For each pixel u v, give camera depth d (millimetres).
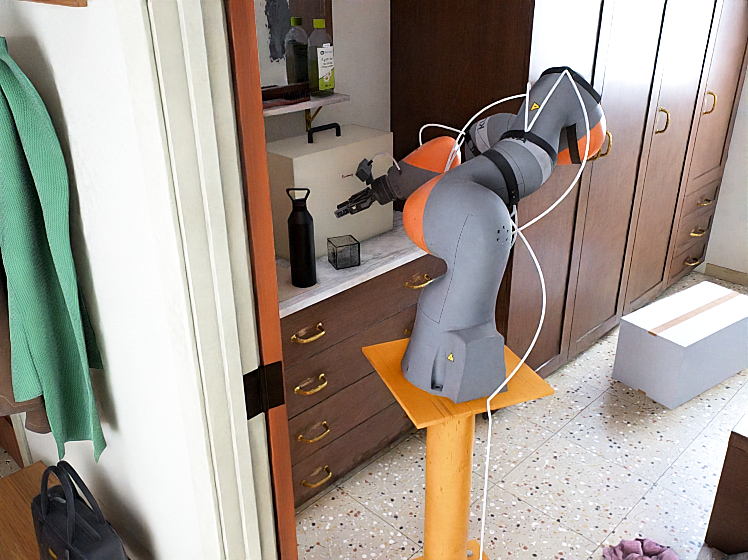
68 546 1412
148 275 1114
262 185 1049
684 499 2413
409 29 2464
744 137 3693
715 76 3319
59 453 1388
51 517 1472
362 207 1867
